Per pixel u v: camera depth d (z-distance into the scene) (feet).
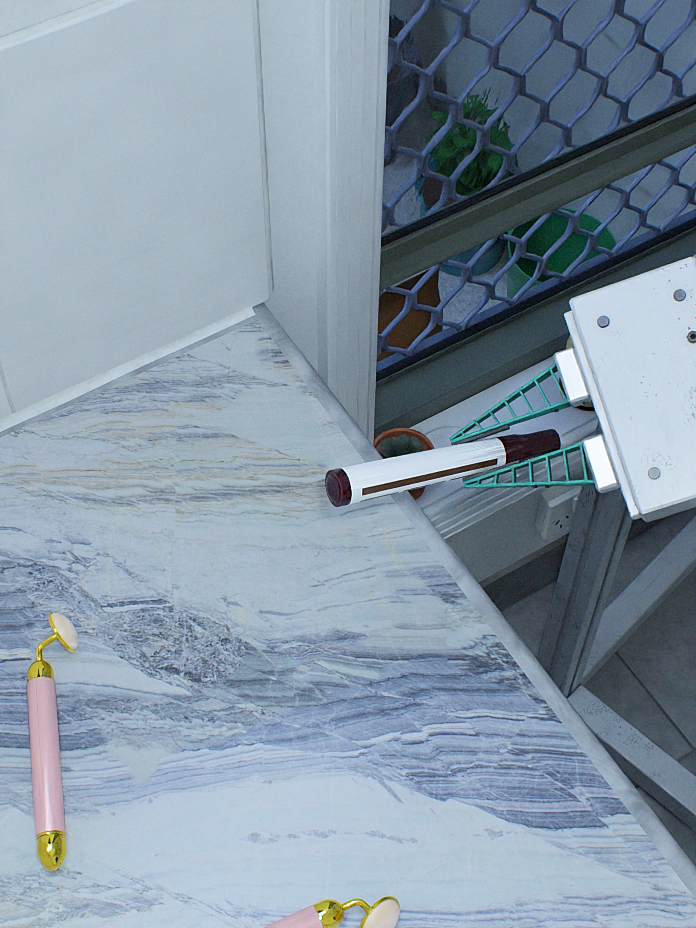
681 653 5.781
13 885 2.679
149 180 2.979
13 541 3.107
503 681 2.923
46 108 2.694
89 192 2.911
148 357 3.398
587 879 2.691
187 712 2.880
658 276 2.365
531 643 5.804
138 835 2.735
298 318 3.672
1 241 2.878
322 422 3.292
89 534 3.118
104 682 2.917
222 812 2.762
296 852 2.718
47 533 3.119
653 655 5.776
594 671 5.317
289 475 3.208
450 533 4.987
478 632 2.986
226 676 2.926
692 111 4.581
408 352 5.098
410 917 2.649
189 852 2.717
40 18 2.576
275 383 3.356
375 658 2.951
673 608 5.898
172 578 3.056
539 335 5.235
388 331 4.926
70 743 2.841
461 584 3.058
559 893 2.676
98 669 2.934
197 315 3.391
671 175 5.203
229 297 3.407
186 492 3.181
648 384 2.349
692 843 5.334
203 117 2.931
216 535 3.118
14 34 2.557
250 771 2.810
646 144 4.575
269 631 2.985
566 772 2.812
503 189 4.354
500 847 2.725
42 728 2.799
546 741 2.849
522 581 5.762
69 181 2.860
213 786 2.792
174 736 2.851
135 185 2.967
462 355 5.180
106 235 3.028
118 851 2.717
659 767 5.022
